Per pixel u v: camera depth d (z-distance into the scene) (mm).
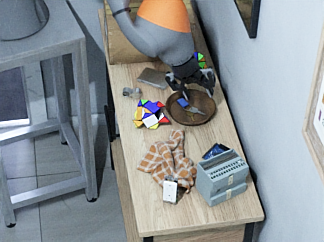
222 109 2165
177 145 2038
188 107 2161
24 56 2306
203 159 2023
